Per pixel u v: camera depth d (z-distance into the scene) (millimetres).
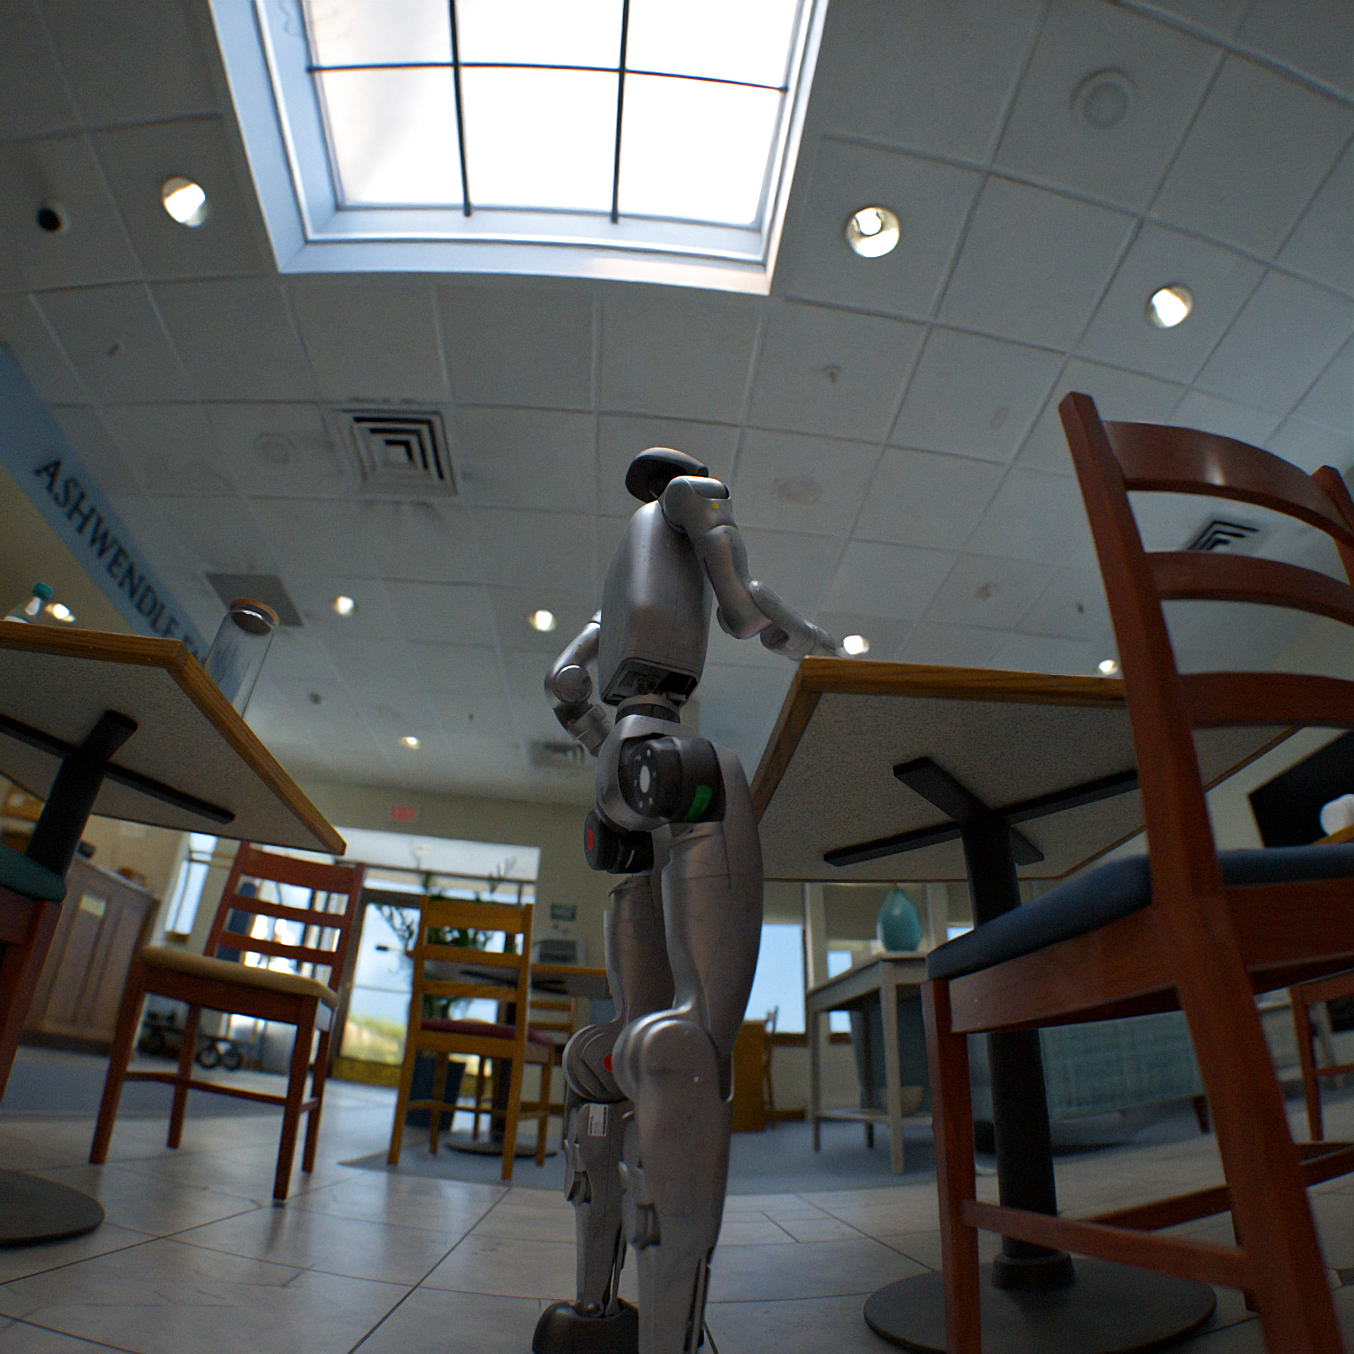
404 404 2771
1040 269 2199
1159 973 414
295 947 1711
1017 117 1766
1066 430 589
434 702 4906
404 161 2469
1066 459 2940
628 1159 572
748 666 4443
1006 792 985
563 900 5998
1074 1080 1979
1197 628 3979
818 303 2397
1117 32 1505
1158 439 571
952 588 3747
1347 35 1358
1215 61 1516
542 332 2507
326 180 2374
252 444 2903
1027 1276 670
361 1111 3377
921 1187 1715
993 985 613
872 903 6374
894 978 2352
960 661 4350
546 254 2386
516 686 4693
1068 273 2198
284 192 2101
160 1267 629
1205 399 2581
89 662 729
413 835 6131
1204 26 1439
